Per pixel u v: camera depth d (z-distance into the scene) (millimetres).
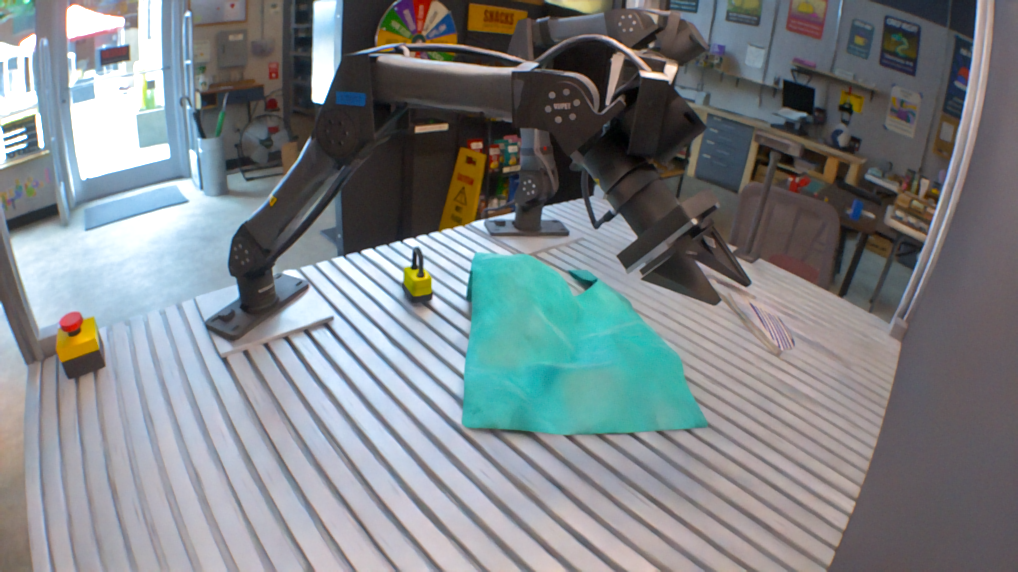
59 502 369
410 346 710
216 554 382
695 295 490
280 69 4087
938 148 3603
